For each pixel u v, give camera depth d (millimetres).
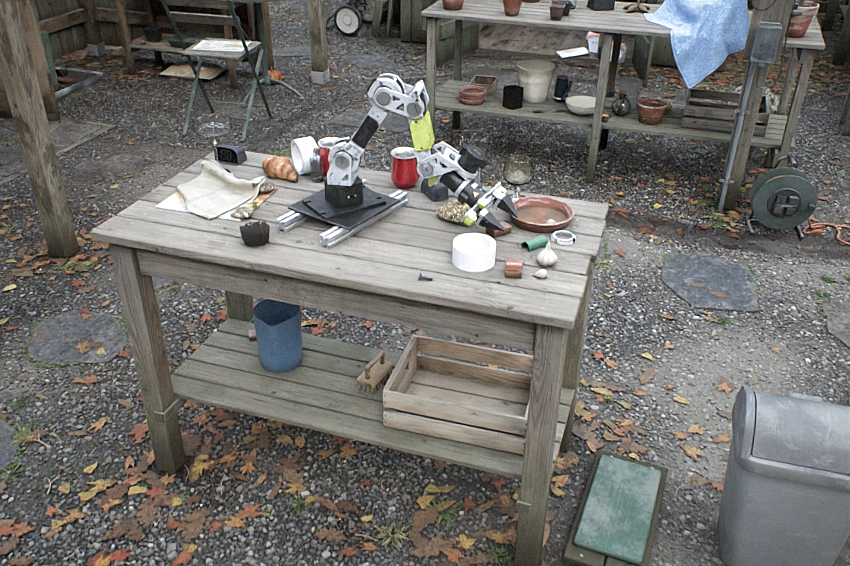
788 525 2031
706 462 2511
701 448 2560
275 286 1972
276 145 4717
